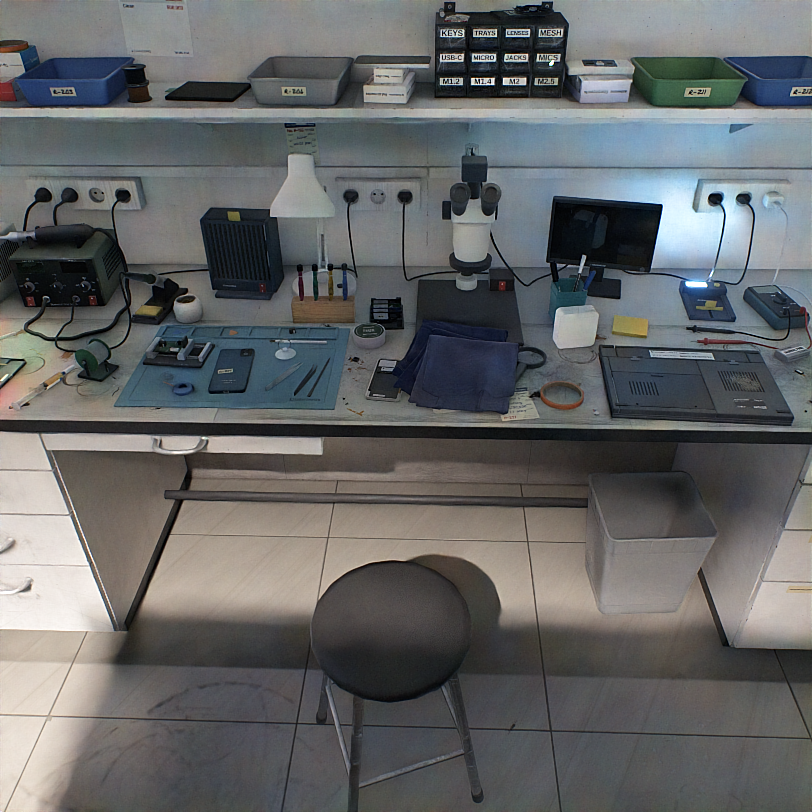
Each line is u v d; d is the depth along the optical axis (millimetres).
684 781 1654
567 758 1698
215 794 1640
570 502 2169
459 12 1612
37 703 1821
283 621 2009
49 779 1669
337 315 1726
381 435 1440
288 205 1499
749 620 1771
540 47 1534
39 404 1490
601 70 1547
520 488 2422
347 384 1538
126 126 1785
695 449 2129
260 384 1535
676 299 1818
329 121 1562
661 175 1792
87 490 1720
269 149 1805
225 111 1540
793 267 1938
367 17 1627
